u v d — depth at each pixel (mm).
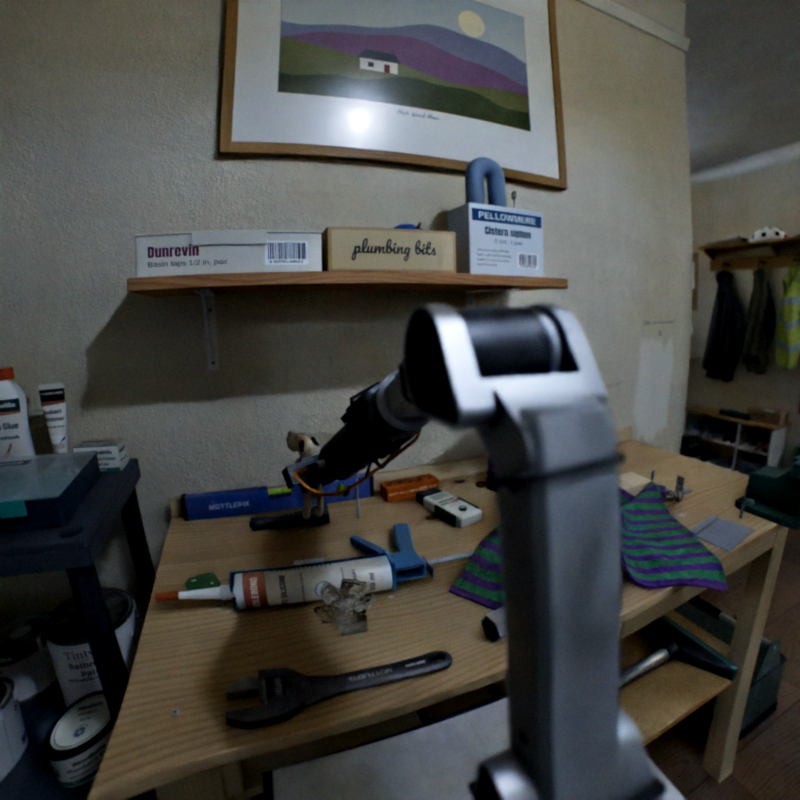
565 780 159
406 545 634
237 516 792
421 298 944
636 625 561
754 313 2571
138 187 700
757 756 892
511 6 901
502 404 191
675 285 1267
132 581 788
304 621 500
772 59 1504
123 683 482
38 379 676
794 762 880
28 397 672
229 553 656
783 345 2437
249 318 818
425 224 923
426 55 846
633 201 1150
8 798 468
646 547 609
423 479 909
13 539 417
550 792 159
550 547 167
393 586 553
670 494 770
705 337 3115
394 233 692
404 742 339
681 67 1177
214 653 427
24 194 622
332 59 776
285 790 290
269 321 833
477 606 527
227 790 354
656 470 956
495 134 938
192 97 706
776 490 673
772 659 932
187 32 678
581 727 164
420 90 856
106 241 693
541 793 161
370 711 360
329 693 373
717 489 811
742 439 2648
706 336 3105
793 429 2468
